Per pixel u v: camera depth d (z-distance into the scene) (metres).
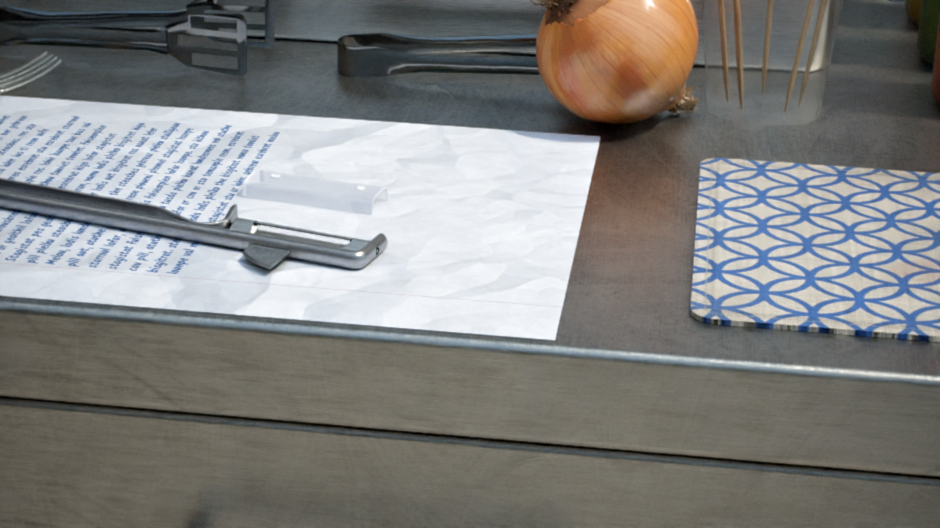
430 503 0.725
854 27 1.113
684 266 0.761
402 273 0.745
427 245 0.773
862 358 0.685
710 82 1.000
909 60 1.051
